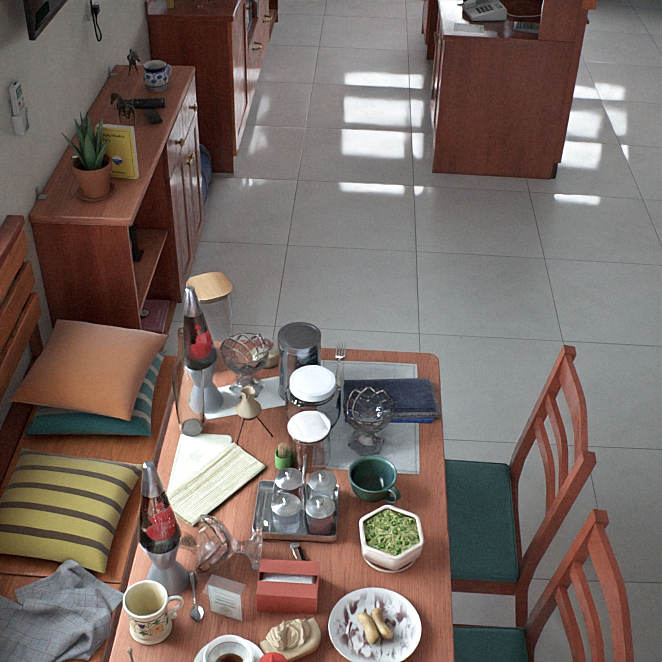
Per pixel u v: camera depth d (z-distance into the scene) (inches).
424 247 169.62
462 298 157.98
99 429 105.91
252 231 172.66
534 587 112.94
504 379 142.36
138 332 110.78
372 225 174.96
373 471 86.28
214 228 173.26
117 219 113.67
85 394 102.93
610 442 132.29
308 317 153.21
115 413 102.31
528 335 150.68
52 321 125.38
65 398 103.17
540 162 187.51
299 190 184.33
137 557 79.46
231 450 88.78
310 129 204.72
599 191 186.90
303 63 232.86
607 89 225.89
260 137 201.42
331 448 89.86
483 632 87.56
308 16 258.83
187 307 85.85
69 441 107.13
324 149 197.66
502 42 171.54
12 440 107.01
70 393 103.04
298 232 172.65
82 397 102.83
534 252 169.20
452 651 72.95
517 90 177.78
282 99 216.34
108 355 106.30
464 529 97.36
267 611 75.55
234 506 84.13
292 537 80.83
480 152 186.97
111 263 118.58
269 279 161.13
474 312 155.07
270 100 215.83
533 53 172.69
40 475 97.54
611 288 161.17
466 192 185.07
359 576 78.46
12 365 106.51
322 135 202.61
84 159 114.52
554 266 165.91
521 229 175.06
